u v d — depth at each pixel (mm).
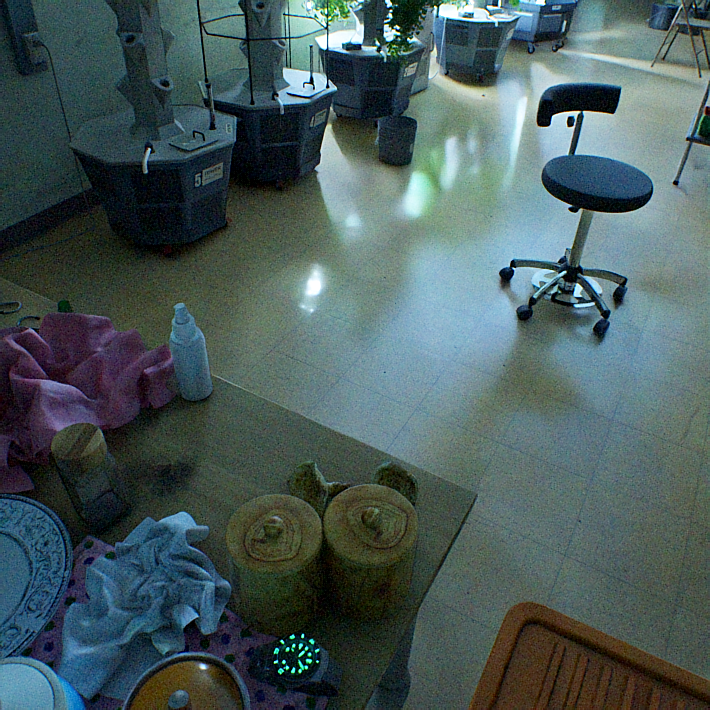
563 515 1790
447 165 3754
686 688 803
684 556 1688
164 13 3174
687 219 3307
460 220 3197
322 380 2215
